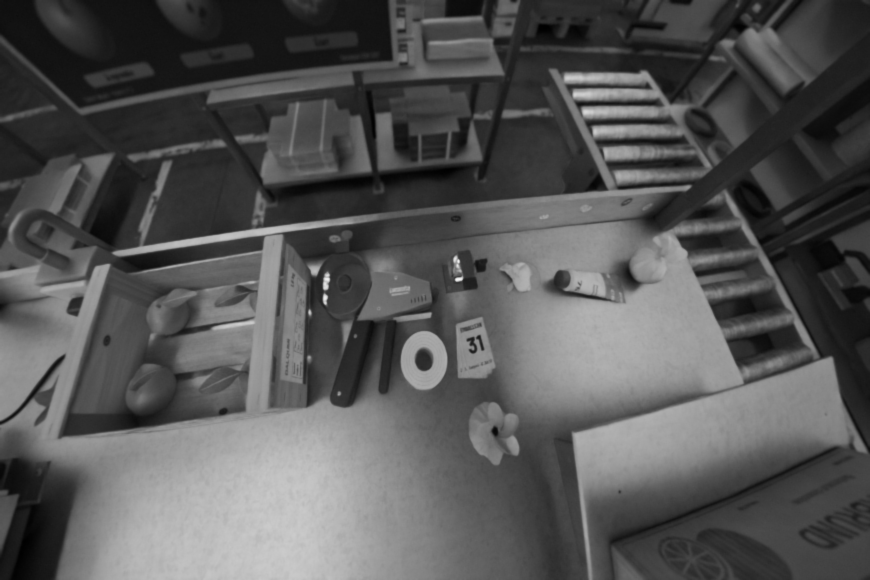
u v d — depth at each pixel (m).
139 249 0.353
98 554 0.277
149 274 0.337
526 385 0.365
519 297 0.414
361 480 0.320
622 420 0.237
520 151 1.652
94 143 1.644
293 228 0.369
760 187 1.419
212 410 0.337
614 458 0.231
